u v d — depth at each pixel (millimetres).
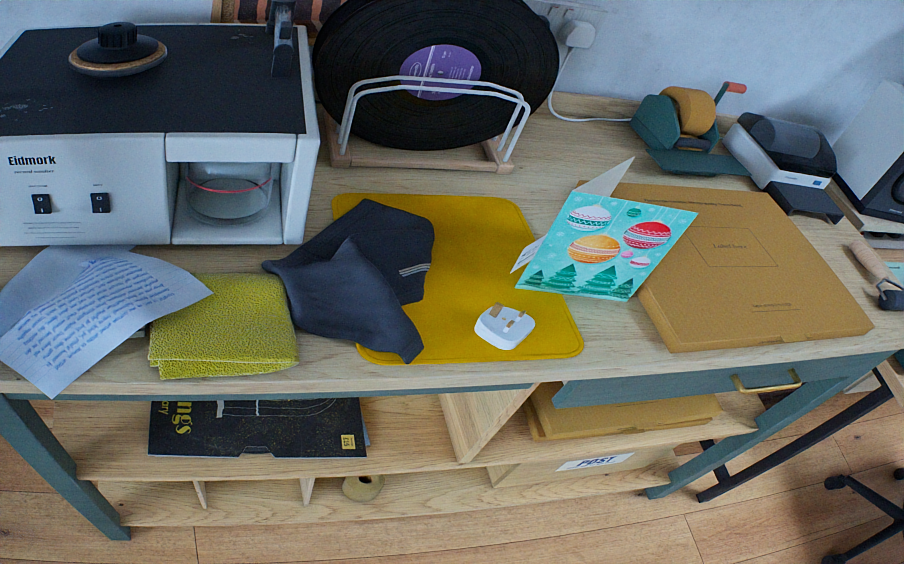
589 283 747
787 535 1501
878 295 912
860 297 896
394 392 722
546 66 842
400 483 1331
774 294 813
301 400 1045
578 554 1386
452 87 847
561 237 681
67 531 1169
